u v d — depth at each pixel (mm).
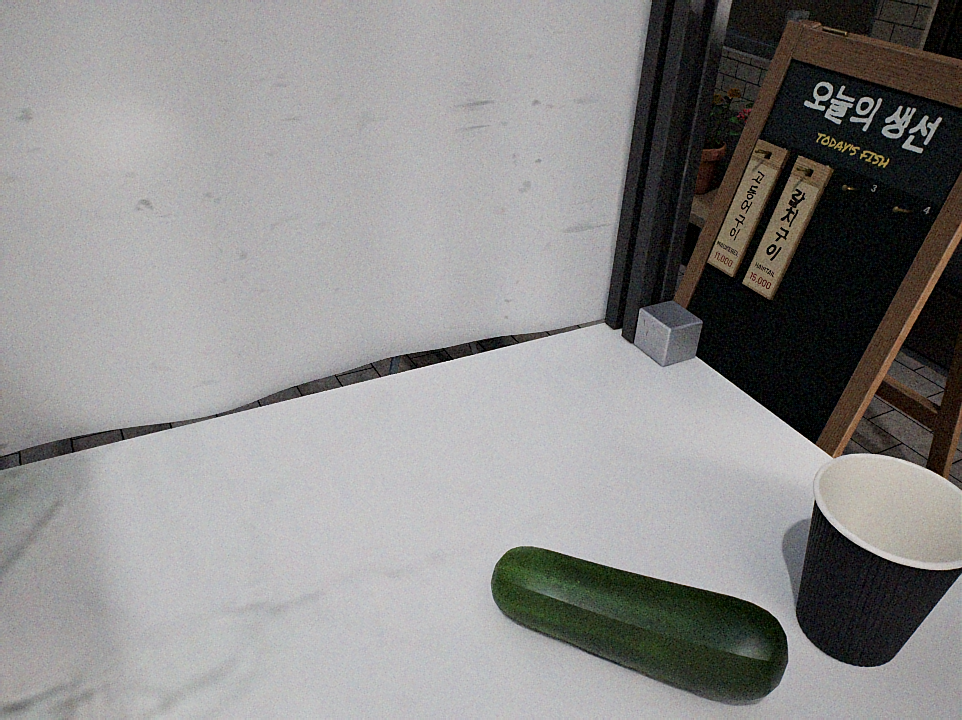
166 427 1794
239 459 534
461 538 483
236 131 489
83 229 478
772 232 1453
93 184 466
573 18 560
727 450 567
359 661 408
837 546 386
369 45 511
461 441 562
